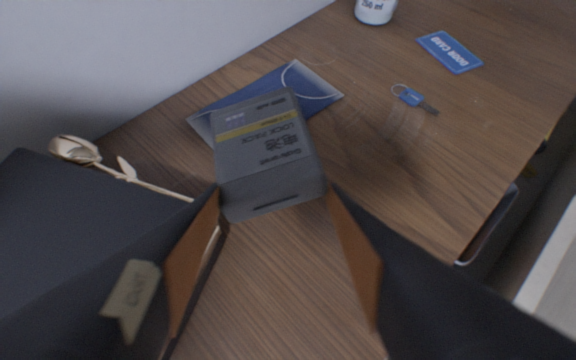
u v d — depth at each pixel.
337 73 0.427
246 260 0.289
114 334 0.058
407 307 0.068
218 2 0.384
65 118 0.336
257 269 0.285
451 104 0.399
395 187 0.333
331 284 0.279
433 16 0.503
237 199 0.148
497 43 0.468
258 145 0.164
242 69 0.429
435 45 0.460
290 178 0.147
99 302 0.062
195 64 0.416
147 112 0.385
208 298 0.271
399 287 0.073
